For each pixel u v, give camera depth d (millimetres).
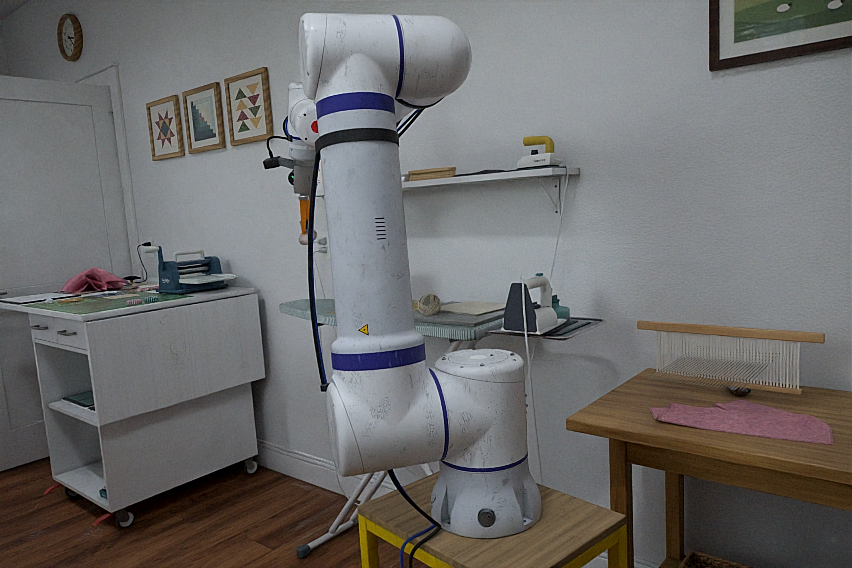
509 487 1065
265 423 3121
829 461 1131
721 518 1759
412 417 1007
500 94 2017
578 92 1850
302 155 1699
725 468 1296
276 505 2728
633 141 1768
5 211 3263
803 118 1503
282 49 2652
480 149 2095
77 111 3510
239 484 2967
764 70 1540
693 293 1722
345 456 982
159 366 2576
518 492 1079
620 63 1761
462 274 2215
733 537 1745
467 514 1055
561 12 1849
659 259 1768
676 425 1350
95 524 2516
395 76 1025
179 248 3409
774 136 1546
